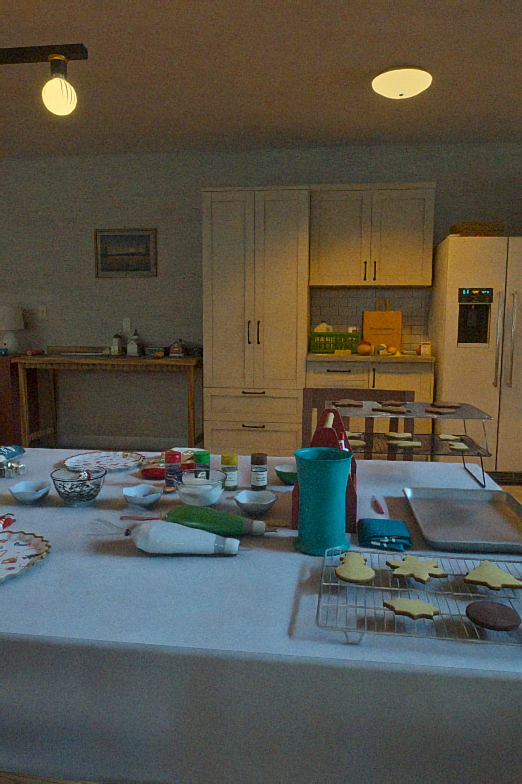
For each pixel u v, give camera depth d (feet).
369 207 14.497
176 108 12.752
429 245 14.422
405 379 14.064
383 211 14.491
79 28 9.249
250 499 4.102
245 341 14.395
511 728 2.213
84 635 2.423
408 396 6.776
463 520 3.852
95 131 14.330
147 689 2.388
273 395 14.465
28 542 3.428
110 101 12.355
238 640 2.394
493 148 15.005
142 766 2.431
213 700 2.355
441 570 2.876
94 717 2.432
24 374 15.408
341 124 13.728
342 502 3.308
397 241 14.532
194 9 8.671
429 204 14.310
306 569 3.087
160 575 3.003
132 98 12.184
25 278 17.010
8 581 2.919
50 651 2.425
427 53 10.047
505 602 2.730
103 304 16.804
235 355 14.494
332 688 2.284
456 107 12.574
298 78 11.134
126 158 16.230
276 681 2.311
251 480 4.520
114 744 2.434
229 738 2.366
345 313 15.956
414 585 2.904
